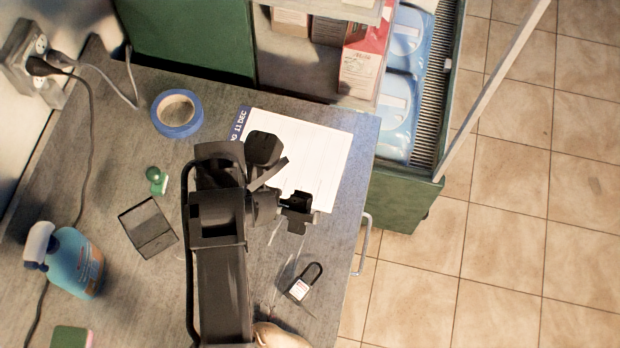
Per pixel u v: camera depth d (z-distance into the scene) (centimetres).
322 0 108.2
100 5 118.9
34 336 99.8
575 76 232.2
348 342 185.8
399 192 166.5
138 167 114.1
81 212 106.8
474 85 229.1
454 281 195.1
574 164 215.1
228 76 129.8
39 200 107.8
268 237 108.6
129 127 117.9
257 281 105.0
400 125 153.8
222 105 120.6
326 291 104.5
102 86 121.9
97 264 100.7
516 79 230.8
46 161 107.2
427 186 158.2
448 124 167.1
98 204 110.6
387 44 144.3
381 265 196.9
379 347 185.3
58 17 104.1
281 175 113.8
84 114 118.3
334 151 116.3
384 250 199.2
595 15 246.3
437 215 205.2
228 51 120.5
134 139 116.7
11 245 101.4
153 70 123.9
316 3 107.9
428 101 178.0
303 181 113.4
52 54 95.7
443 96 177.5
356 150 116.8
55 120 108.0
